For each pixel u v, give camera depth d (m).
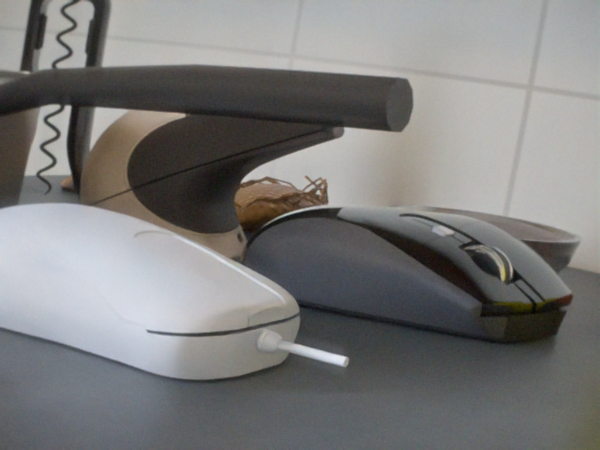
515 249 0.396
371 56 0.627
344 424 0.263
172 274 0.289
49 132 0.768
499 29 0.583
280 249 0.393
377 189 0.634
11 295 0.298
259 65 0.668
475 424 0.275
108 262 0.291
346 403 0.280
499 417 0.284
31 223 0.307
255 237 0.407
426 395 0.296
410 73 0.615
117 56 0.728
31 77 0.358
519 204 0.589
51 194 0.588
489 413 0.286
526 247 0.403
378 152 0.631
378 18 0.621
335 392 0.288
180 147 0.434
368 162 0.635
